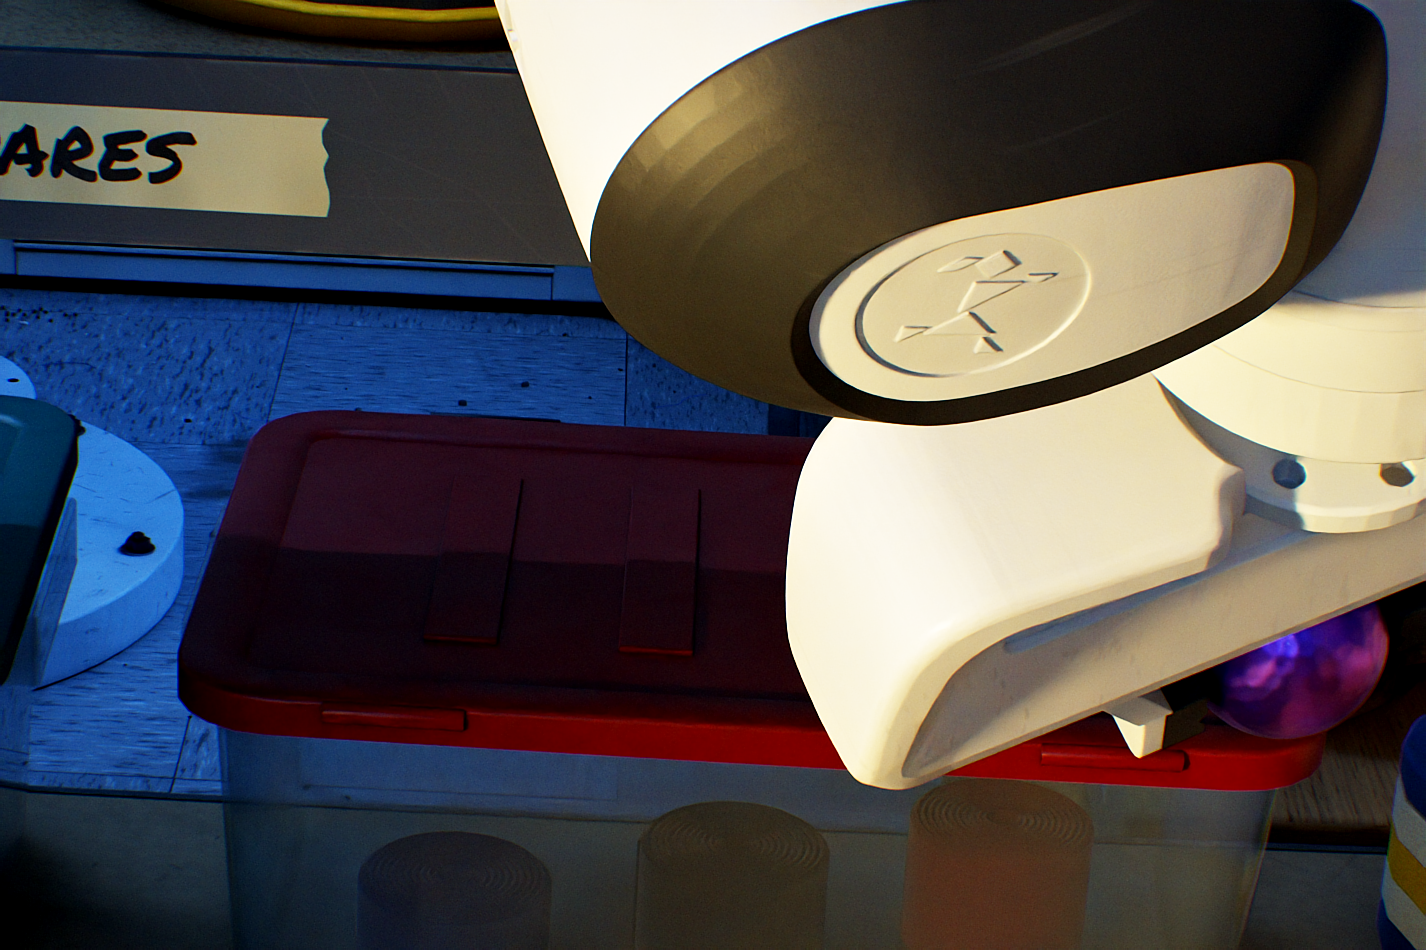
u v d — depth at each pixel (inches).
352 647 46.46
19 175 34.28
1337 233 20.89
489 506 50.70
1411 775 52.54
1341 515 25.42
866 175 19.13
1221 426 25.79
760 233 19.44
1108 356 20.82
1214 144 19.41
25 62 33.89
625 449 52.97
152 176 34.31
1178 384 24.10
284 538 49.46
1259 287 20.78
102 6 35.44
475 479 51.55
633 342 134.07
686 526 50.48
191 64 33.93
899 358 20.40
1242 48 19.37
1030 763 45.06
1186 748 45.03
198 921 52.62
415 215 34.53
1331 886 55.67
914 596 25.08
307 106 34.11
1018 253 19.77
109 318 133.15
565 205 34.52
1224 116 19.40
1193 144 19.37
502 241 34.64
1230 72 19.37
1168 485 25.18
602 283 20.41
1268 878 55.80
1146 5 19.20
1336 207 20.49
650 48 19.47
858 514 25.51
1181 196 19.71
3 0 35.46
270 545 49.02
